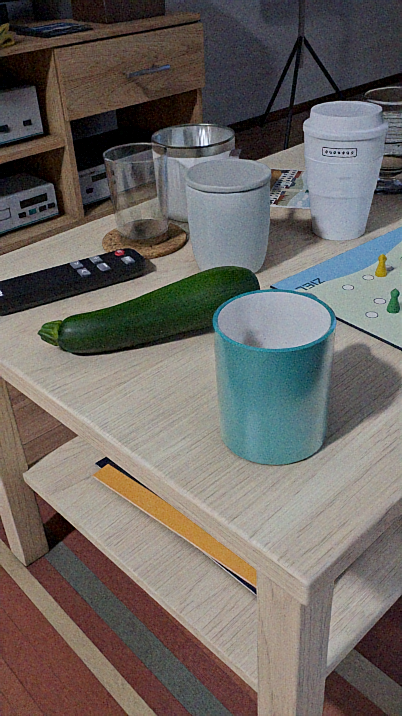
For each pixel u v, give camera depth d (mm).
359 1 2902
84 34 1599
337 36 2892
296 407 442
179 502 463
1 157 1598
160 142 852
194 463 477
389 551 733
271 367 423
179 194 820
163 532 771
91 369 582
